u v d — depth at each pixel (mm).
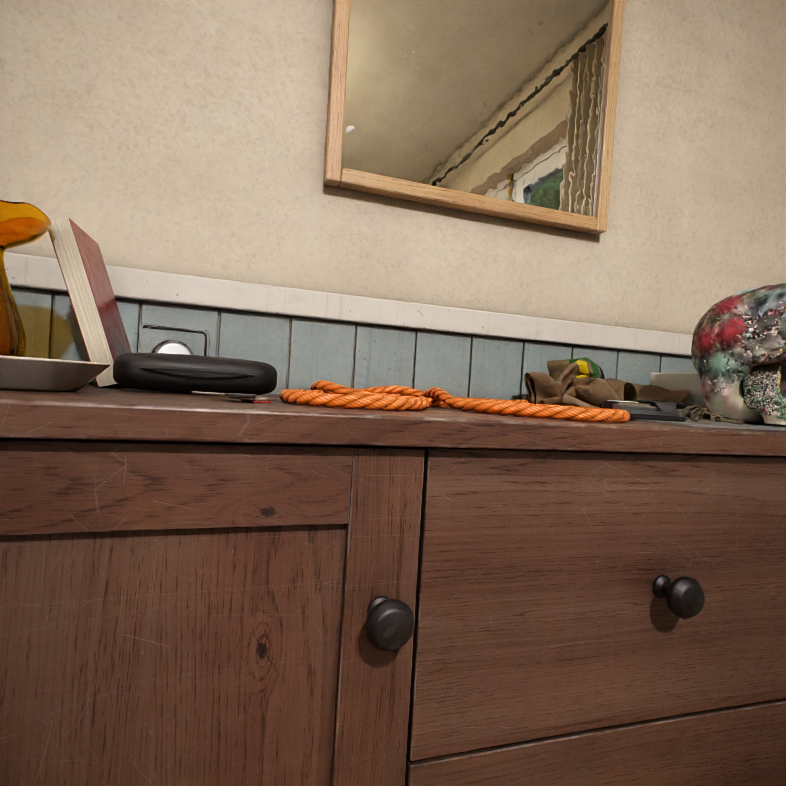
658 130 963
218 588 344
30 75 652
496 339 864
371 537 368
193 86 710
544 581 416
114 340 584
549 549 416
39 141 656
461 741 396
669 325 987
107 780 327
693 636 467
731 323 615
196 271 718
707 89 996
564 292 910
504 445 387
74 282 543
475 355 852
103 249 681
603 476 431
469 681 397
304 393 426
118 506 316
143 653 331
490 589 400
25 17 649
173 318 705
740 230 1035
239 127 730
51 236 536
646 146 956
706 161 1001
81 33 667
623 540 439
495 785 407
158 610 333
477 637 398
